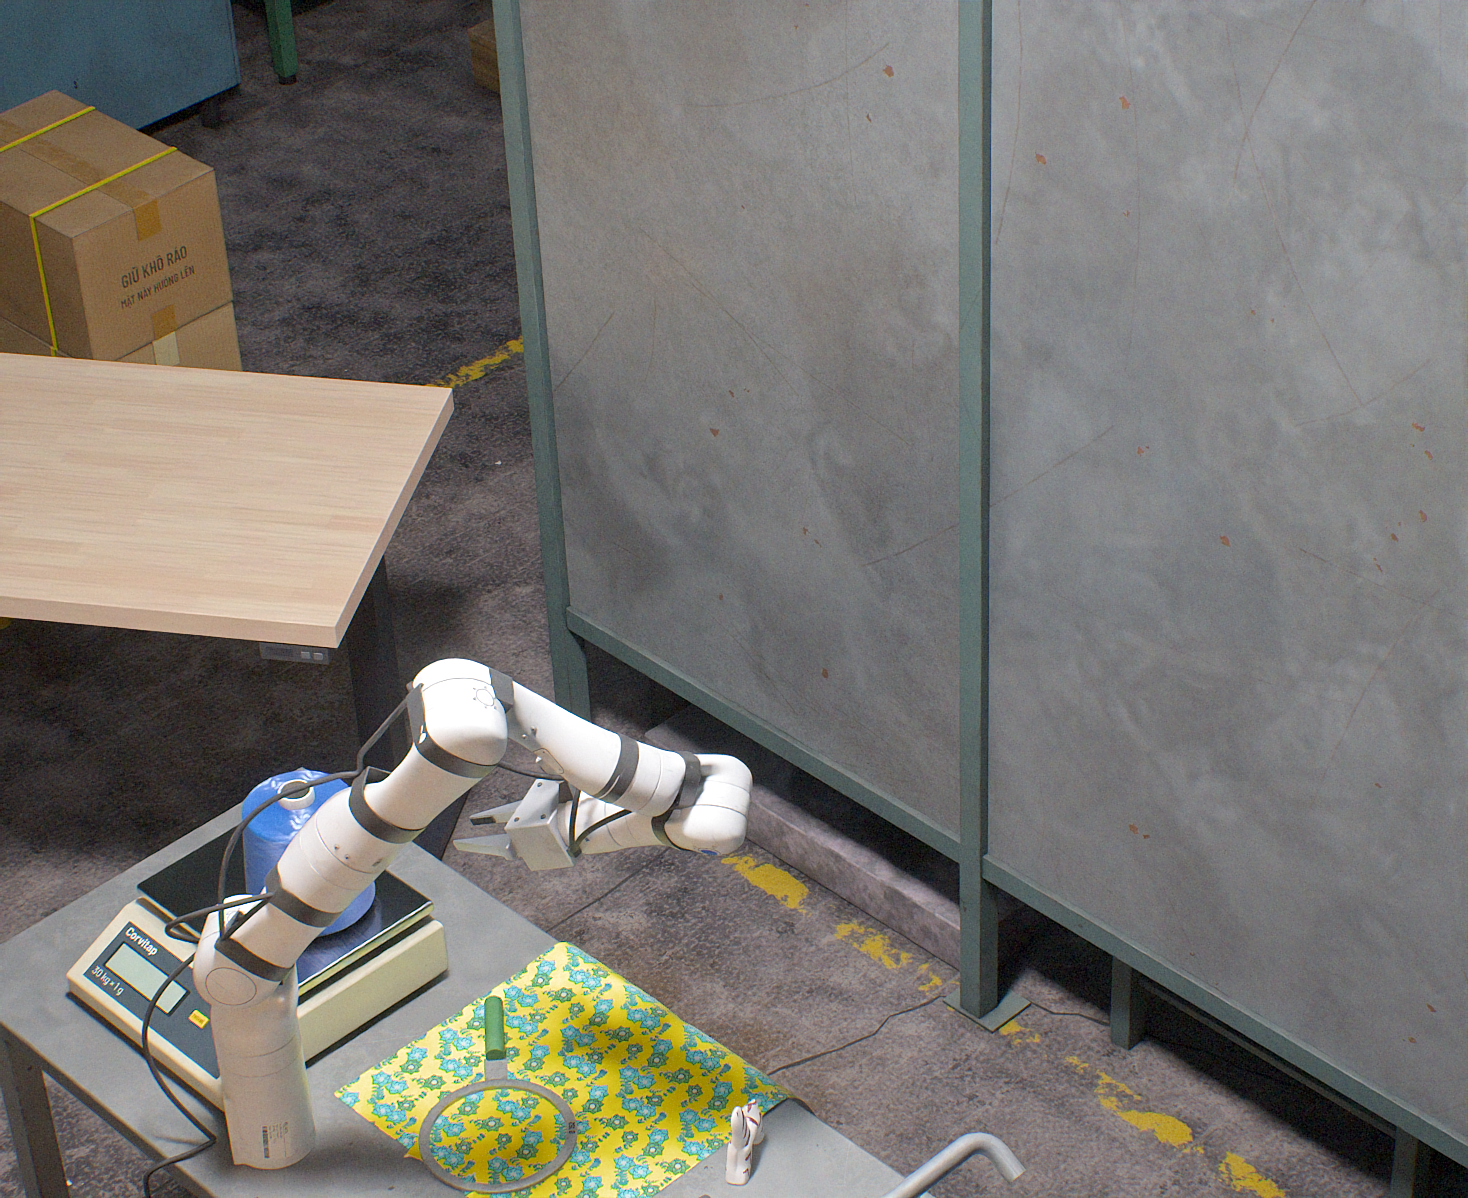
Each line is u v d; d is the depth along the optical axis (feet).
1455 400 12.769
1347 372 13.107
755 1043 16.783
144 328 20.099
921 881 17.234
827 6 14.334
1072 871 15.811
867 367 15.231
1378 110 12.405
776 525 16.277
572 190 16.253
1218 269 13.361
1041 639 15.205
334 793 12.911
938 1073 16.564
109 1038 13.179
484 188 23.597
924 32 13.973
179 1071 12.901
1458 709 13.495
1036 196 13.929
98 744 18.877
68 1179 16.246
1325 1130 16.153
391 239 23.100
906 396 15.123
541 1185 12.460
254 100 24.756
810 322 15.383
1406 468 13.110
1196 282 13.482
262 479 16.412
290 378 17.115
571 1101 12.795
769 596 16.585
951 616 15.606
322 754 18.723
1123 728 15.068
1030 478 14.759
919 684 16.020
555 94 16.006
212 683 19.272
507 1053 13.015
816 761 16.866
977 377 14.628
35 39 22.870
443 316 22.287
